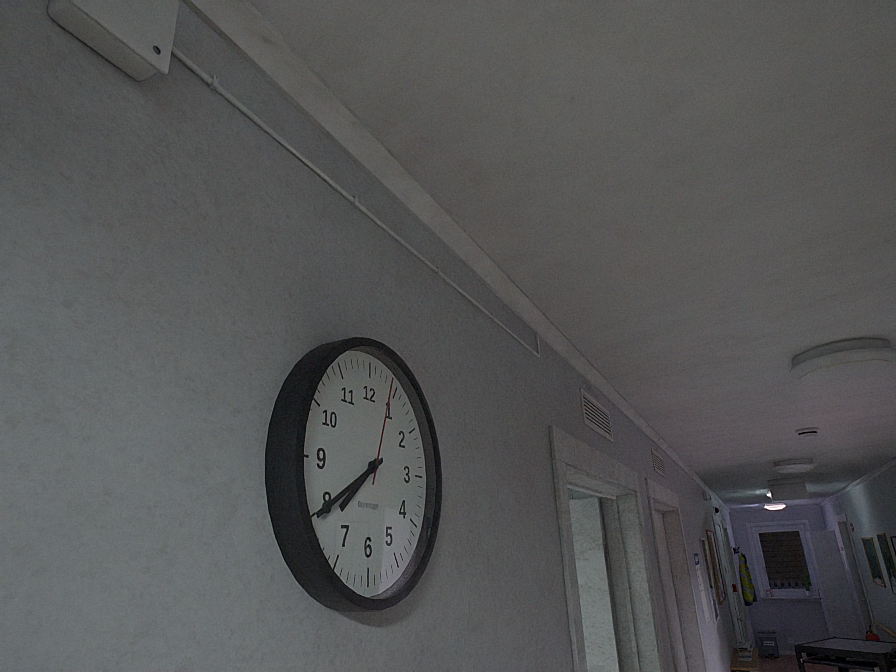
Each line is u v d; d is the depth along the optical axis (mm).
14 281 383
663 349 1771
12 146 398
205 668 454
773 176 954
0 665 336
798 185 982
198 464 484
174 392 477
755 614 10418
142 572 423
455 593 837
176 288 499
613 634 2128
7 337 372
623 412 2412
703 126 832
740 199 1014
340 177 775
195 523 471
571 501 2333
